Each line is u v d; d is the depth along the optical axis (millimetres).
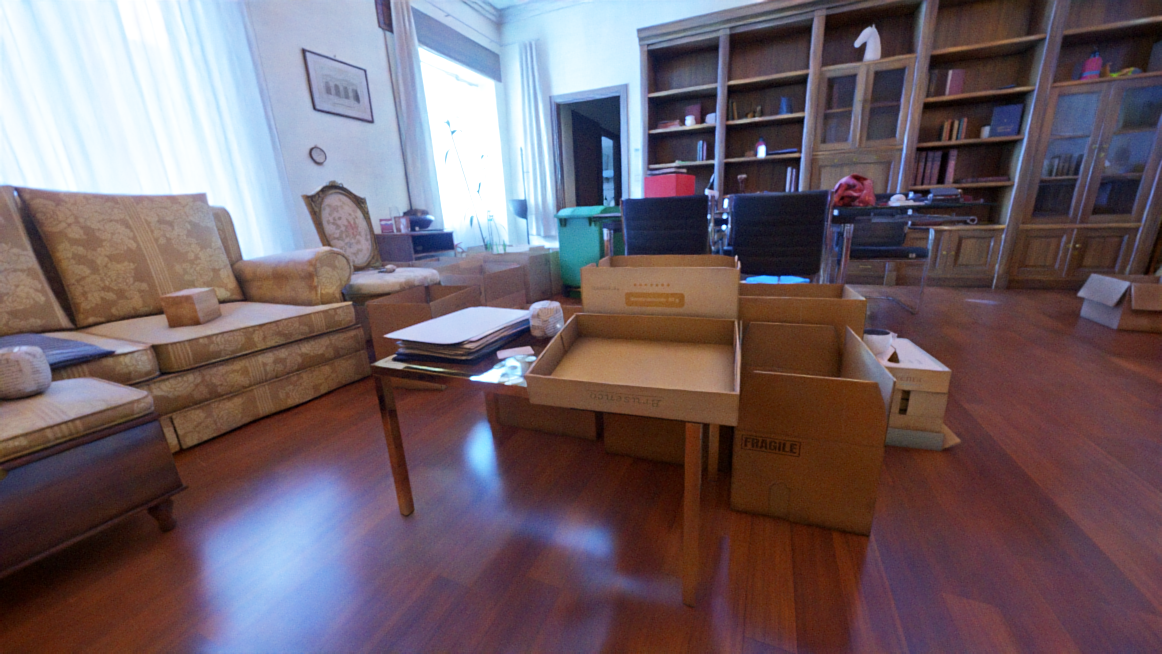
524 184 5109
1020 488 1083
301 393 1729
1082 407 1488
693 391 557
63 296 1598
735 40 3968
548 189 5195
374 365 953
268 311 1696
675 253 2139
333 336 1853
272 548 973
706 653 708
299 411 1682
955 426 1393
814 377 885
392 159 3749
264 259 1990
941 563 867
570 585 847
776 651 707
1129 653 684
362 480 1217
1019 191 3304
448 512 1071
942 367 1217
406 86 3699
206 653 738
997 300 3110
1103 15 3121
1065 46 3234
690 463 711
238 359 1527
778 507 994
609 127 7278
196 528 1047
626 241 2246
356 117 3384
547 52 4853
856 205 2141
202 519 1078
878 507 1034
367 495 1149
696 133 4418
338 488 1184
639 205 2118
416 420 1571
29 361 912
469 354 950
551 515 1047
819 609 778
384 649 734
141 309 1675
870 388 854
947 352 2077
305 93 3025
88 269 1556
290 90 2932
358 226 2303
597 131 6769
